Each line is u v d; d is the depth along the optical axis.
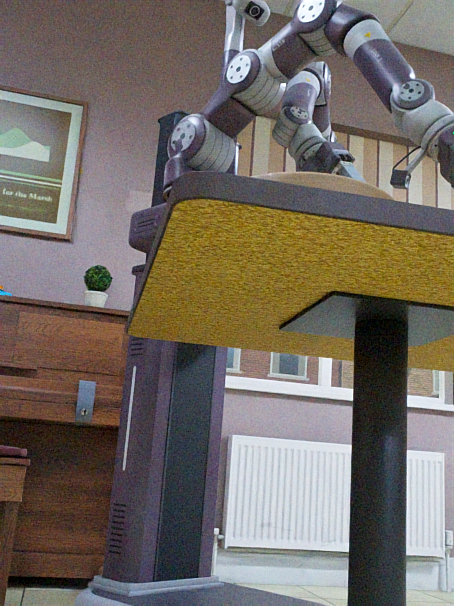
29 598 2.403
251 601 1.290
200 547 1.410
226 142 1.291
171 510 1.363
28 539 2.620
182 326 1.120
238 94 1.231
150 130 3.448
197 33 3.640
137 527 1.305
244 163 3.584
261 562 3.109
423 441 3.470
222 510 3.133
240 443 3.129
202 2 3.689
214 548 3.025
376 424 0.909
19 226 3.157
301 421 3.324
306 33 1.170
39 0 3.443
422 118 0.992
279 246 0.693
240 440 3.132
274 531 3.090
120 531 1.316
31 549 2.616
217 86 3.603
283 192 0.600
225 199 0.586
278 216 0.613
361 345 0.950
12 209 3.165
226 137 1.296
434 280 0.770
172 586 1.340
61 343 2.787
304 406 3.345
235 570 3.071
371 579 0.863
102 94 3.422
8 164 3.206
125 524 1.311
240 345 1.251
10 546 1.887
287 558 3.146
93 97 3.406
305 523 3.127
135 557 1.293
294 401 3.337
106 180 3.330
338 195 0.611
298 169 1.592
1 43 3.341
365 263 0.727
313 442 3.220
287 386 3.492
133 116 3.440
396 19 3.779
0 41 3.342
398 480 0.895
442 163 0.995
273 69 1.214
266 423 3.276
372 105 3.834
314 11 1.155
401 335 0.943
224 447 3.198
